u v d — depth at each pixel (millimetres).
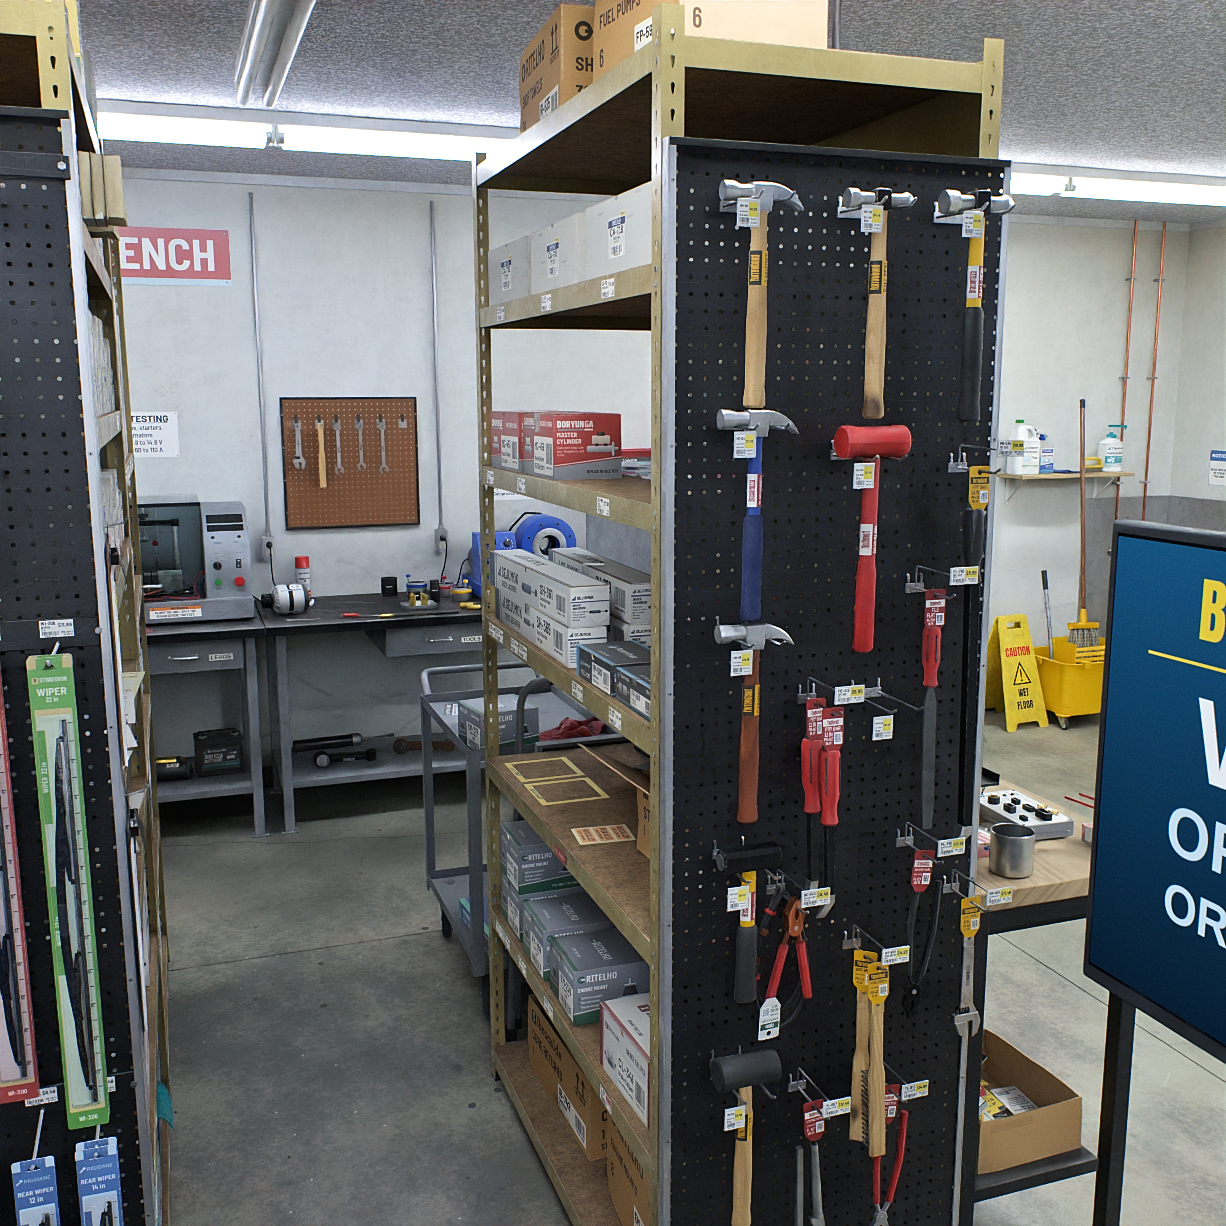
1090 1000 3784
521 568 2834
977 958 2415
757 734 1968
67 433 1728
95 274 2621
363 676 5930
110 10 3084
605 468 2588
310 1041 3560
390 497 5809
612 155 2755
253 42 3025
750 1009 2149
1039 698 6860
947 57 3545
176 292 5377
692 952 2091
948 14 3140
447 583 5810
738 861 1978
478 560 5640
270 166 5218
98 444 1795
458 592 5631
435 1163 2995
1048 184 5254
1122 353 7113
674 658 1990
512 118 4317
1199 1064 3423
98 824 1827
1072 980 3913
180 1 3015
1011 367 6876
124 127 4042
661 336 1925
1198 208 6519
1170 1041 3544
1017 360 6882
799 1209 2169
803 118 2387
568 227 2362
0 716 1673
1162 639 1048
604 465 2586
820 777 2017
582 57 2517
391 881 4723
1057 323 6931
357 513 5770
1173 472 7356
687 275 1891
